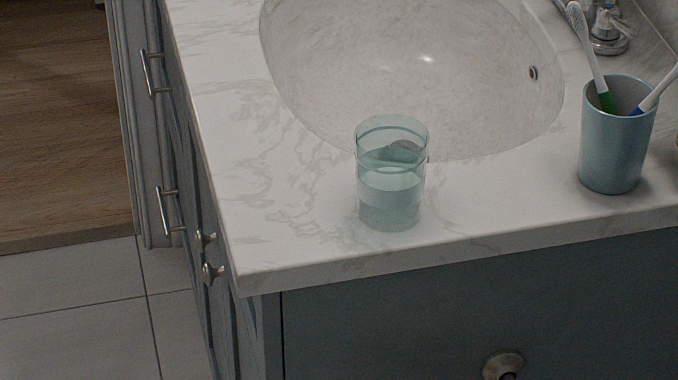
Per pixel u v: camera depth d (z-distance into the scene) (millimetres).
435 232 1281
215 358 2113
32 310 2437
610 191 1317
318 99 1703
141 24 2252
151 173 2452
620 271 1372
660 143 1386
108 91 2967
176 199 2416
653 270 1383
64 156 2787
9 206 2663
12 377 2310
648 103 1270
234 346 1686
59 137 2838
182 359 2341
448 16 1732
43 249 2565
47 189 2704
